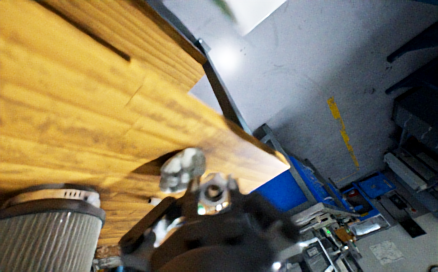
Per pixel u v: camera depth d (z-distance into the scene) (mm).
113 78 170
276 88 1433
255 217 162
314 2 1016
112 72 166
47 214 221
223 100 646
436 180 2633
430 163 3309
